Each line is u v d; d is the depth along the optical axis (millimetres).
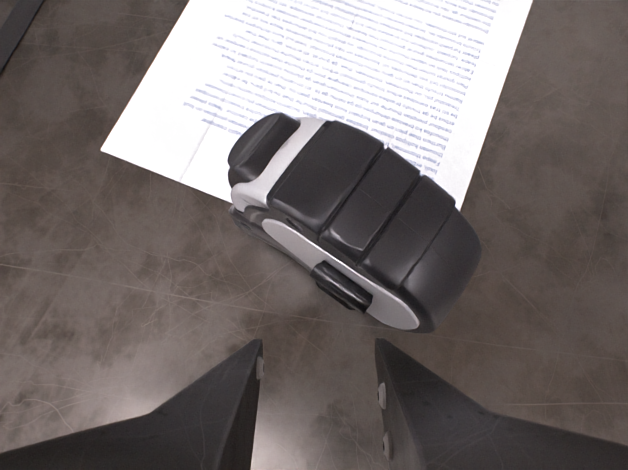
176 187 224
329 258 150
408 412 88
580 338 207
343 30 251
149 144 229
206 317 207
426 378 103
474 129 235
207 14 252
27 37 245
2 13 249
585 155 233
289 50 246
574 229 222
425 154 231
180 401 93
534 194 226
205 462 74
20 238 215
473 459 74
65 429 193
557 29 254
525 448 76
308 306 209
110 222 218
